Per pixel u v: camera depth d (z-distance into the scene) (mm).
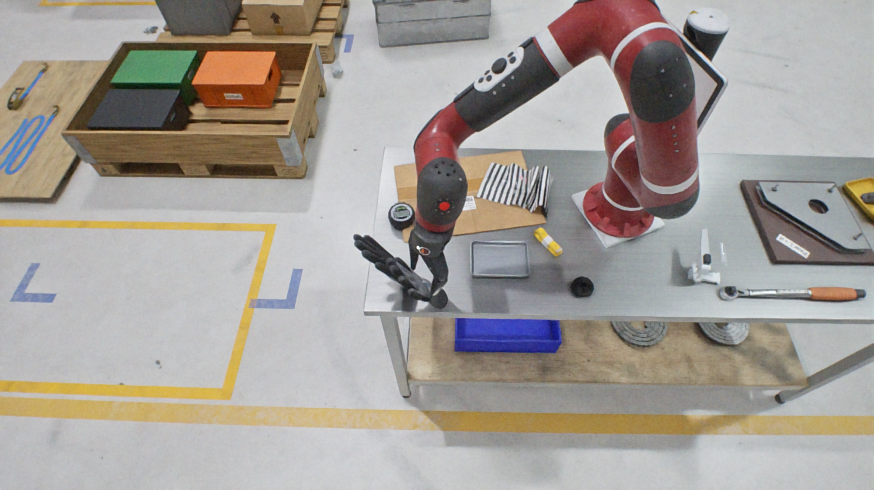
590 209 1398
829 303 1264
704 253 1259
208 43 2847
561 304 1261
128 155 2544
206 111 2787
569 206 1443
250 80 2672
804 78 3219
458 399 2009
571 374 1838
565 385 1854
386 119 2960
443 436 1926
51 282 2309
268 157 2540
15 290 2283
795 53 3377
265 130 2698
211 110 2792
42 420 1945
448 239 963
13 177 2611
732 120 2975
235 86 2669
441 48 3370
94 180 2678
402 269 1067
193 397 2005
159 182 2670
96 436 1913
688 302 1265
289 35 3211
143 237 2461
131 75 2699
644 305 1260
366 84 3147
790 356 1879
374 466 1862
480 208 1432
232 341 2147
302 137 2627
